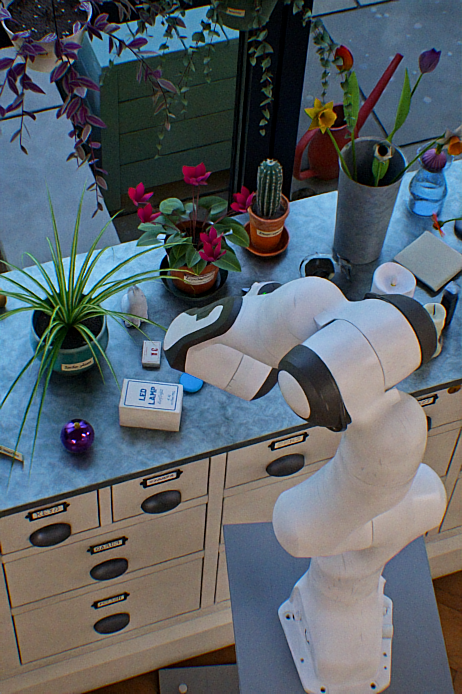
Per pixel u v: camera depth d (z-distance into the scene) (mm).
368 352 1734
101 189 3840
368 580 2098
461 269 2679
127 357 2536
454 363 2559
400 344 1751
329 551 1980
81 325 2380
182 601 2949
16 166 3360
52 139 3418
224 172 4009
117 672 3050
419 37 4386
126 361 2530
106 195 3844
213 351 2099
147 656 3038
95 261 2481
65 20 2115
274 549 2351
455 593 3253
